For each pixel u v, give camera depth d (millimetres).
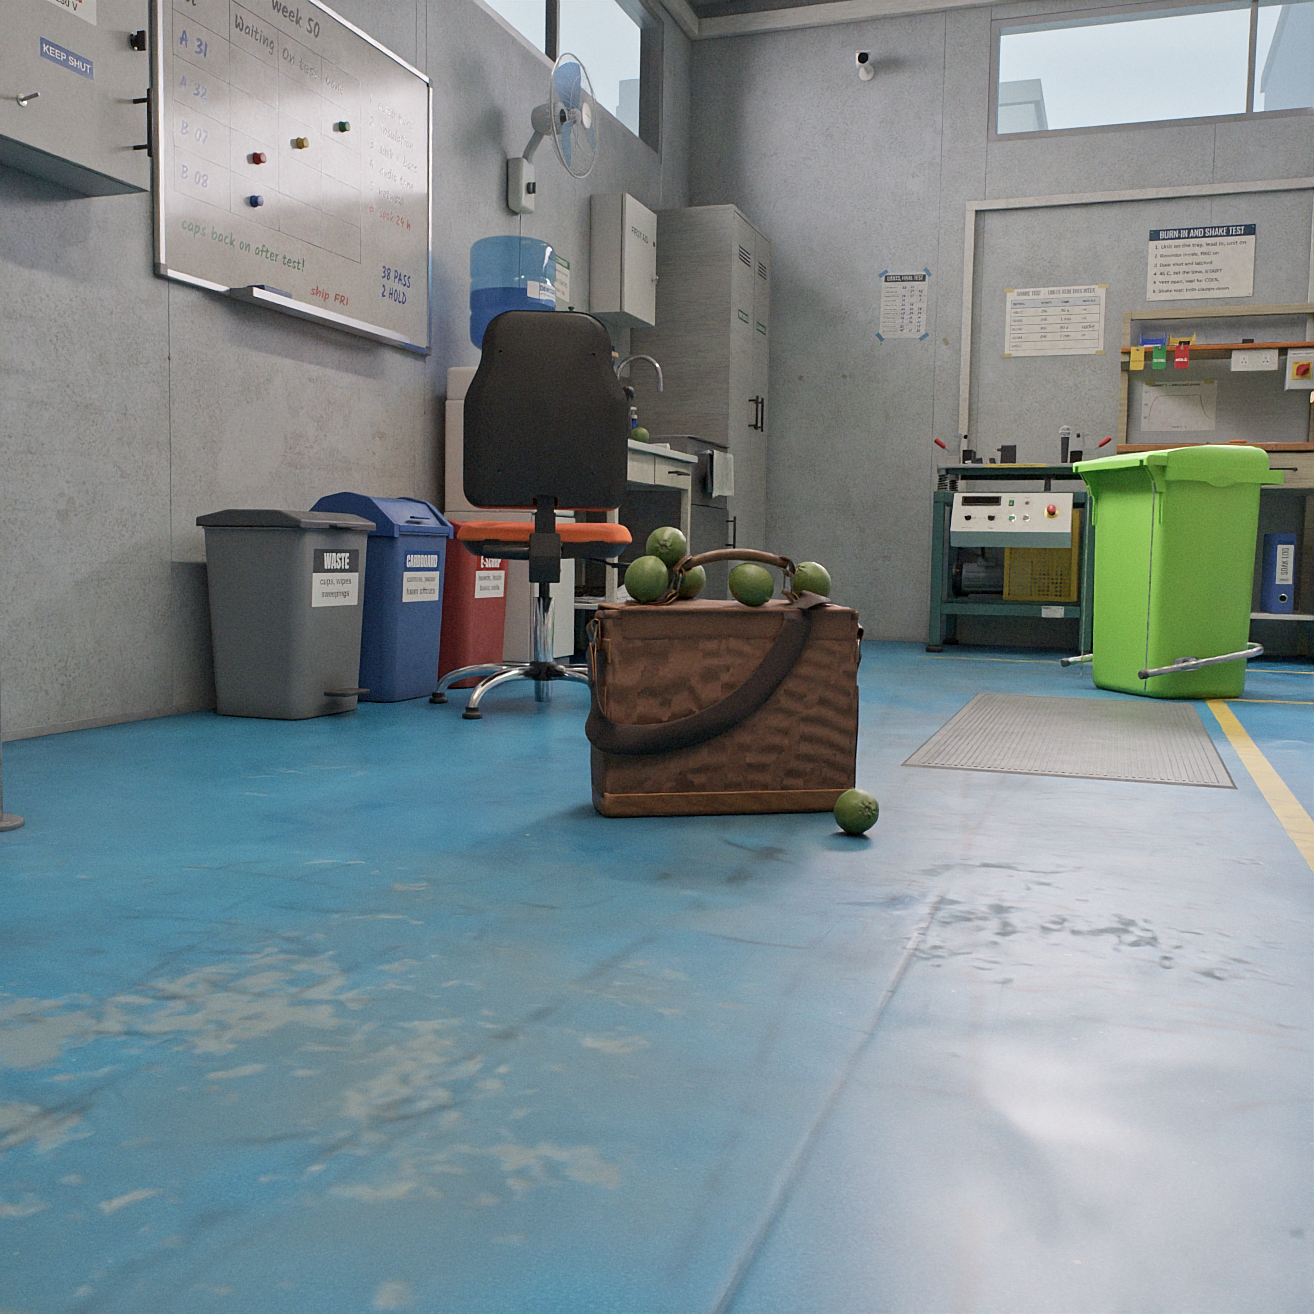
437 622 3465
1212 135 5532
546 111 4396
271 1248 719
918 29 5901
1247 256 5514
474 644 3678
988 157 5836
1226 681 3732
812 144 6091
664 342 5581
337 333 3545
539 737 2722
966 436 5596
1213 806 2079
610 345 2982
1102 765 2459
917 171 5942
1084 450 5442
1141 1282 700
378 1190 786
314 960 1223
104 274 2731
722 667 1913
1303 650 5479
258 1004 1102
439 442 4098
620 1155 837
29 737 2588
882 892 1508
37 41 2357
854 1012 1108
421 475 4001
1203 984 1198
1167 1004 1142
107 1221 744
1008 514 5184
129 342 2807
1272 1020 1106
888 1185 803
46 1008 1084
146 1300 667
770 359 6222
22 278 2529
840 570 6175
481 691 3020
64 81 2420
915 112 5928
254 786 2107
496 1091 933
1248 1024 1096
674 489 4961
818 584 1982
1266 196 5480
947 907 1448
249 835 1748
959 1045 1037
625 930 1338
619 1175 810
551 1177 806
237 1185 789
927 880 1568
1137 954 1286
